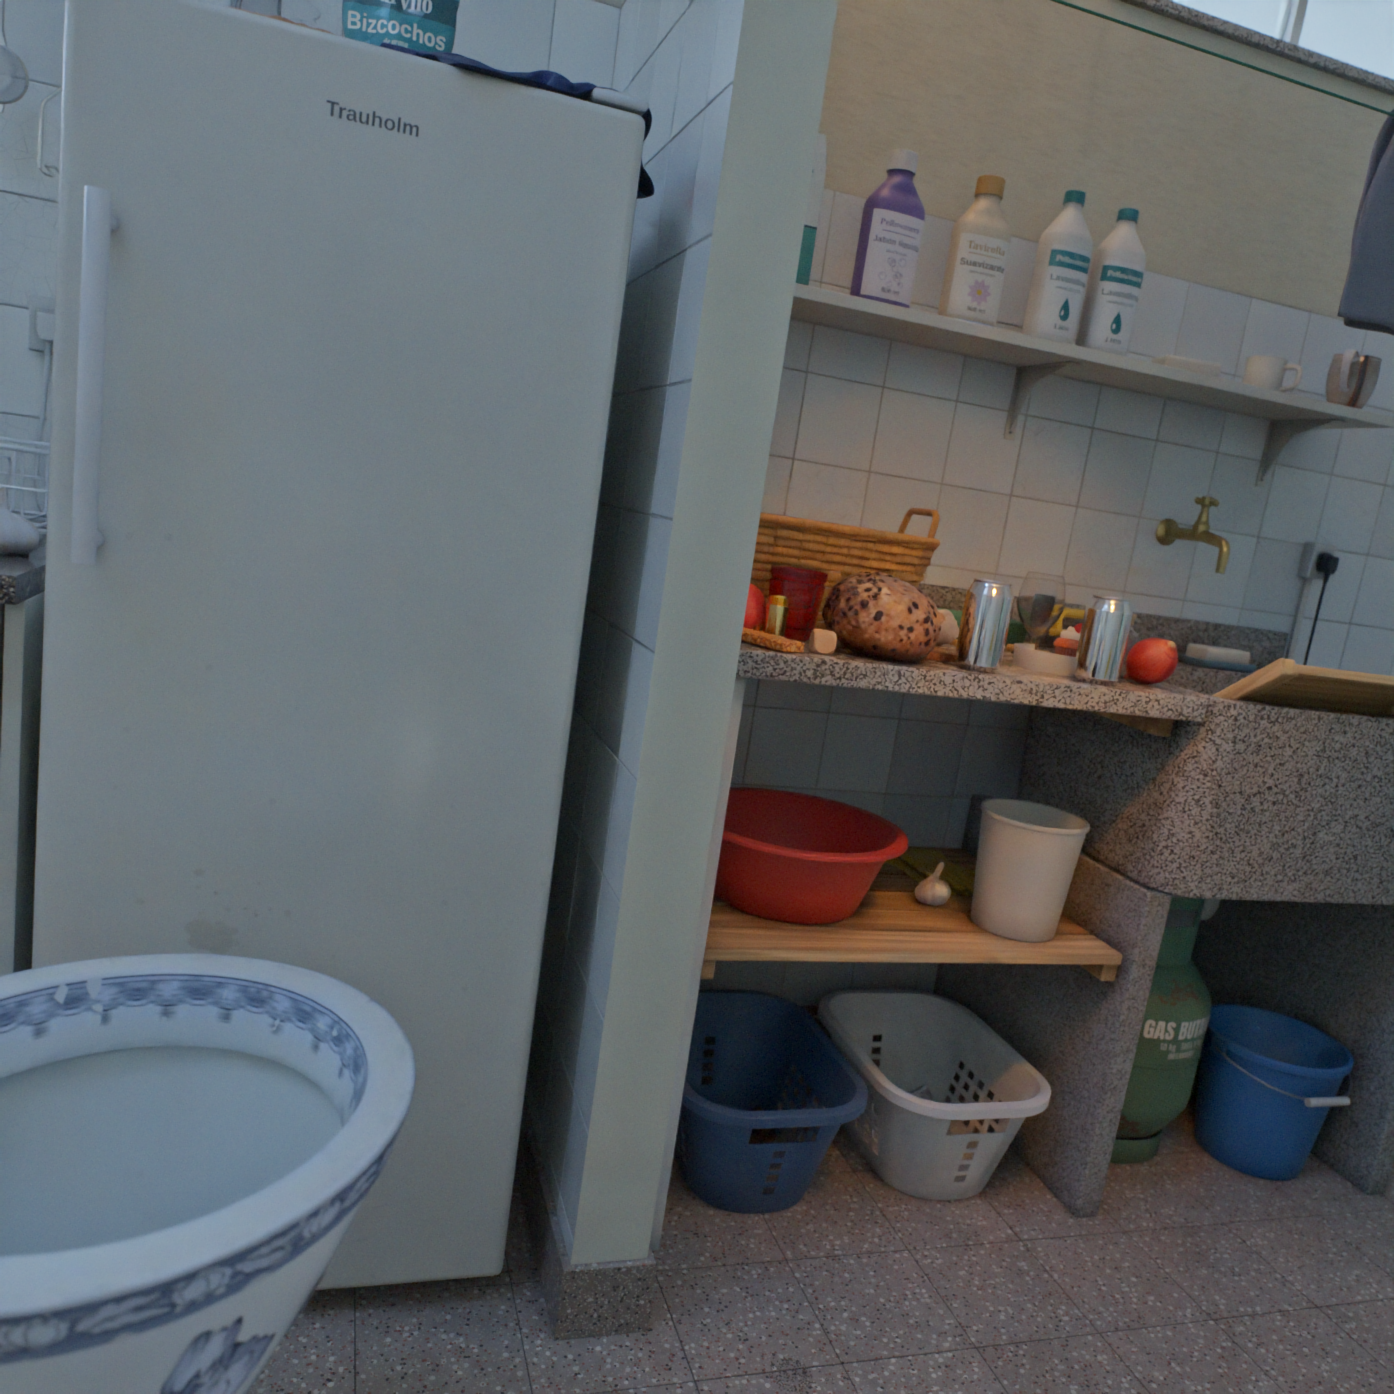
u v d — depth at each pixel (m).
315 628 1.213
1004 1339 1.547
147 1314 0.662
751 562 1.283
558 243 1.201
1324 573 2.357
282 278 1.129
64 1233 0.955
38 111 1.560
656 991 1.368
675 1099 1.573
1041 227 2.046
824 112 1.883
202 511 1.155
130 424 1.118
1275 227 2.192
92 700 1.163
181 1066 1.037
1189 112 2.083
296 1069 1.017
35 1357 0.637
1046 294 1.939
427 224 1.158
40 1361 0.643
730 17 1.189
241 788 1.227
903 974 2.319
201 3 1.060
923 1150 1.800
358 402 1.176
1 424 1.629
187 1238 0.694
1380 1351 1.640
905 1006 2.151
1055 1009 1.946
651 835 1.321
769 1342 1.476
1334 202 2.220
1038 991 1.995
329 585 1.208
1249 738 1.703
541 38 1.729
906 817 2.238
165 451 1.132
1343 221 2.236
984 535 2.150
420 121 1.135
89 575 1.136
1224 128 2.112
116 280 1.087
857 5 1.860
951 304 1.888
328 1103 1.000
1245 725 1.694
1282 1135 2.031
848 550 1.677
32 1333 0.627
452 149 1.150
